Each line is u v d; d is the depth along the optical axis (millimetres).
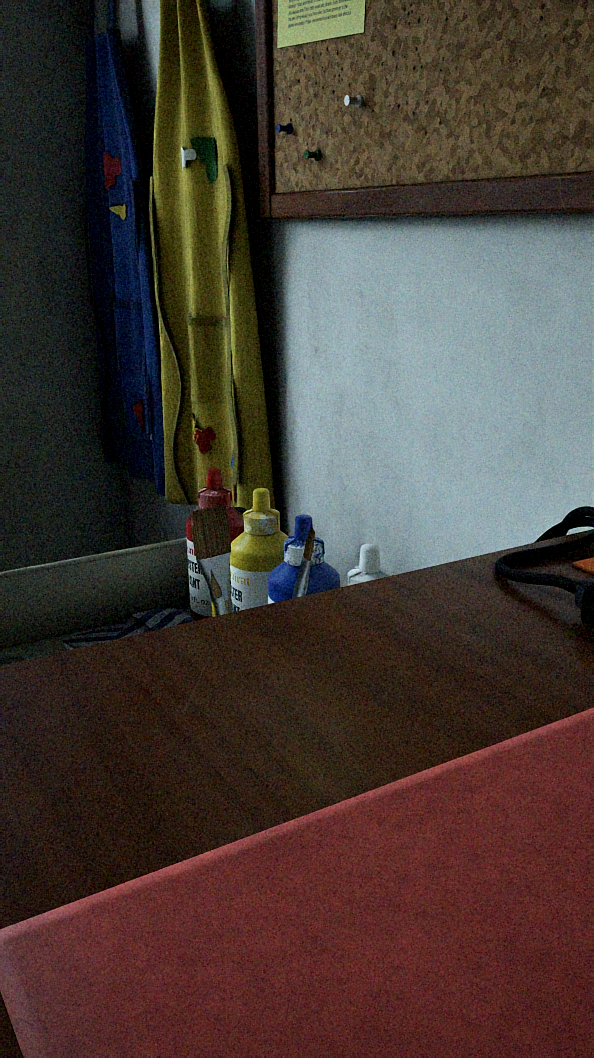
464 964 196
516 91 551
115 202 1127
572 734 283
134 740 283
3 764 271
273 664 331
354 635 353
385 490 771
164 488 1161
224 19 878
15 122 1189
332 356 809
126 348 1187
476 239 621
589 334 548
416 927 206
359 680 318
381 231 714
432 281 670
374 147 684
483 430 648
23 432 1305
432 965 196
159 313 1042
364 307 752
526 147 551
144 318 1098
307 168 770
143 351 1124
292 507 926
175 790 258
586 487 571
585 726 287
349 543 838
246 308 875
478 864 226
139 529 1376
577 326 555
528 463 613
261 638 351
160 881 222
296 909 212
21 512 1336
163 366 1070
